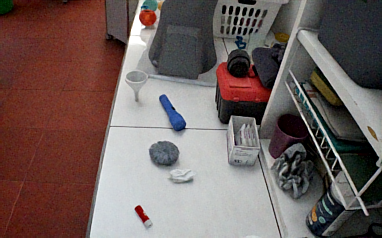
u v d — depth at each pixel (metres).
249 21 1.146
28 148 1.777
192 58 0.861
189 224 0.560
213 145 0.730
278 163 0.645
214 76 0.939
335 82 0.414
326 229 0.518
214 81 0.917
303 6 0.511
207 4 0.818
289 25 1.141
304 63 0.595
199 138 0.742
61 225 1.432
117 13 2.624
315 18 0.526
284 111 0.684
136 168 0.647
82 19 3.277
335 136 0.474
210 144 0.731
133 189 0.604
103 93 2.290
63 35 2.941
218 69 0.792
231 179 0.656
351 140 0.471
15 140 1.810
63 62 2.558
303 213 0.586
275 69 0.695
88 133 1.949
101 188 0.595
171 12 0.839
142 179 0.627
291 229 0.555
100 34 3.034
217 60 1.019
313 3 0.505
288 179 0.613
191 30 0.837
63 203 1.530
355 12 0.387
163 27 0.879
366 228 0.570
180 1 0.822
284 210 0.588
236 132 0.761
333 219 0.495
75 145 1.854
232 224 0.571
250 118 0.727
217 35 1.181
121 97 0.826
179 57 0.861
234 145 0.647
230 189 0.635
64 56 2.636
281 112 0.686
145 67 0.931
